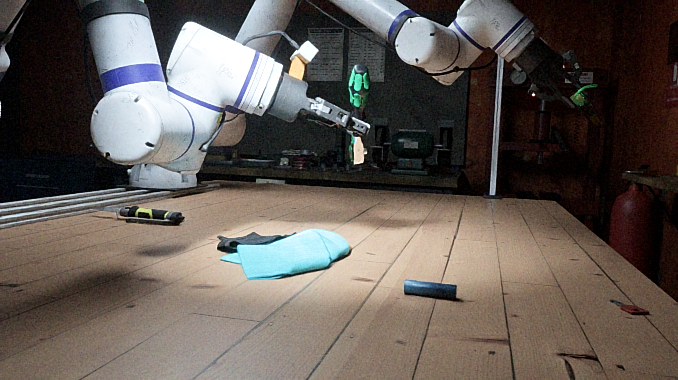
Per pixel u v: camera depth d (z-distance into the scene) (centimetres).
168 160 84.2
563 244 111.0
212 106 89.5
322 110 90.4
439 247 103.0
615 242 190.0
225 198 165.5
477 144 303.2
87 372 45.1
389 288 73.7
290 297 67.9
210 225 117.3
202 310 61.7
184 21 335.7
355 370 47.5
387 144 261.2
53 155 323.6
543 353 52.9
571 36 287.4
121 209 119.9
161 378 44.5
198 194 173.2
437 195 198.6
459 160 302.0
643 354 53.7
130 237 101.2
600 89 258.9
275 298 67.3
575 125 290.2
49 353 48.5
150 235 103.8
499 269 87.1
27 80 371.9
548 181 295.6
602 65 284.9
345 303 66.3
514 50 124.7
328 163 288.2
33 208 121.1
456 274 82.8
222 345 51.9
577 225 137.9
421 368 48.4
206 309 62.1
